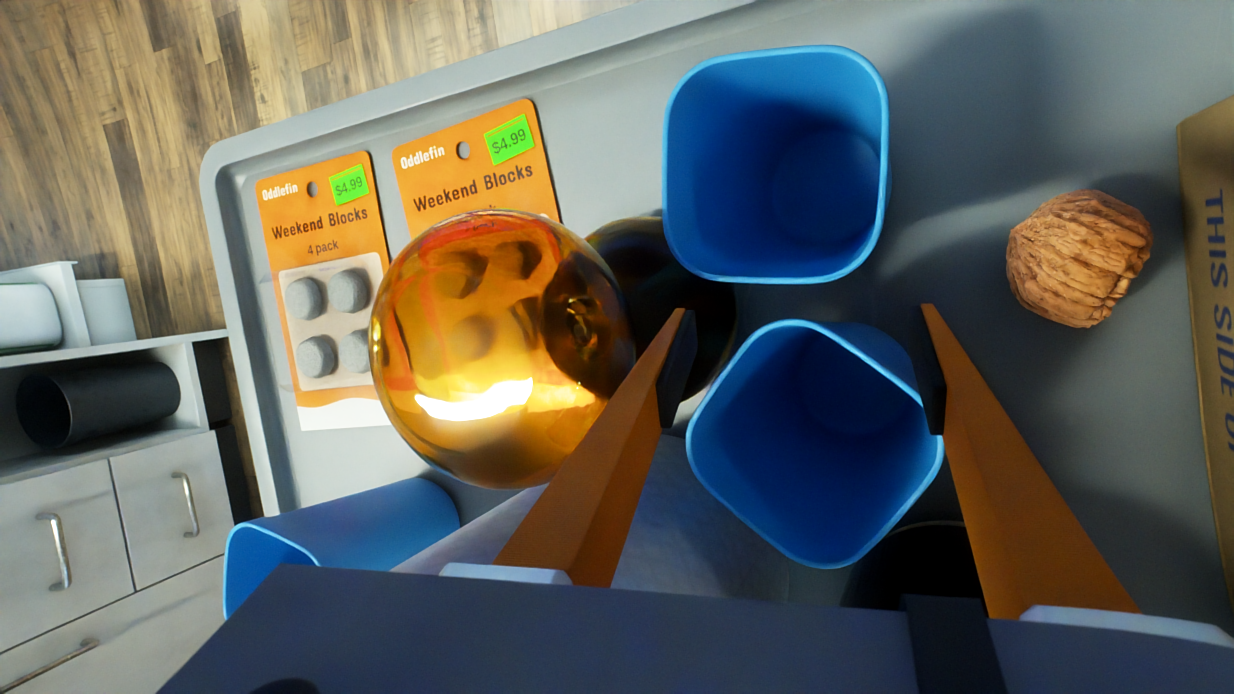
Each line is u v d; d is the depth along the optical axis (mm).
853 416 295
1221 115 205
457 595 53
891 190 281
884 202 188
